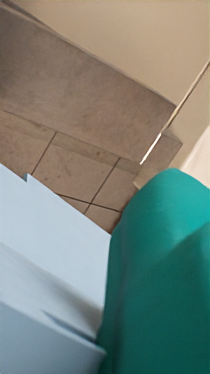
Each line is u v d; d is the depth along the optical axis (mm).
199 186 55
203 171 306
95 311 61
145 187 53
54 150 1459
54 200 100
